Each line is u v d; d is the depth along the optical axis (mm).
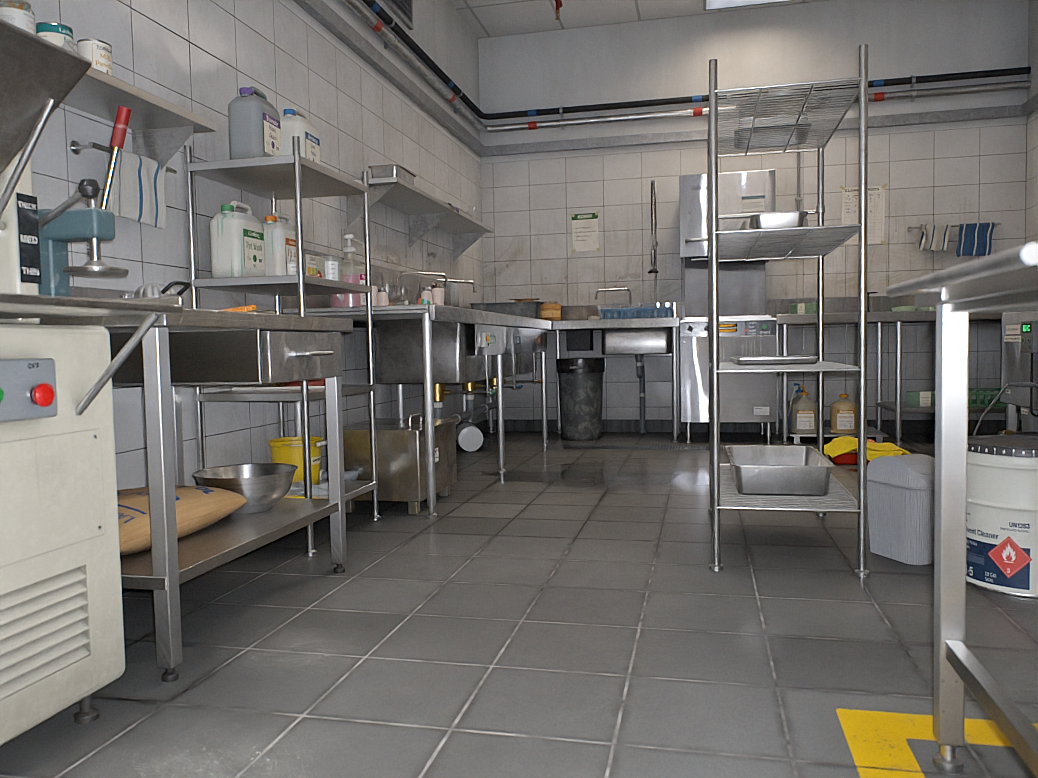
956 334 1273
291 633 2023
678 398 6304
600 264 6462
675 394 5707
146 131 2569
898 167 5933
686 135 6208
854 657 1798
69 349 1456
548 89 6475
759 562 2585
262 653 1893
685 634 1961
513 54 6522
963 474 1282
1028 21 5689
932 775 1307
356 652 1887
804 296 6130
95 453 1514
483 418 6650
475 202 6463
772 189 5433
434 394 4246
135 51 2588
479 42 6579
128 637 2017
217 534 2113
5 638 1334
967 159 5828
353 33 4095
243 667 1811
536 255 6574
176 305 1437
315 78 3796
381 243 4562
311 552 2778
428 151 5359
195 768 1376
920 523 2504
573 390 5927
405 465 3400
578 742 1439
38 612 1398
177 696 1665
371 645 1930
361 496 3453
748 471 2658
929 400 5455
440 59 5620
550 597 2270
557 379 6510
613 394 6498
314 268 3716
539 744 1435
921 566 2503
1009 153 5766
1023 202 5764
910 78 5830
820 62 6011
